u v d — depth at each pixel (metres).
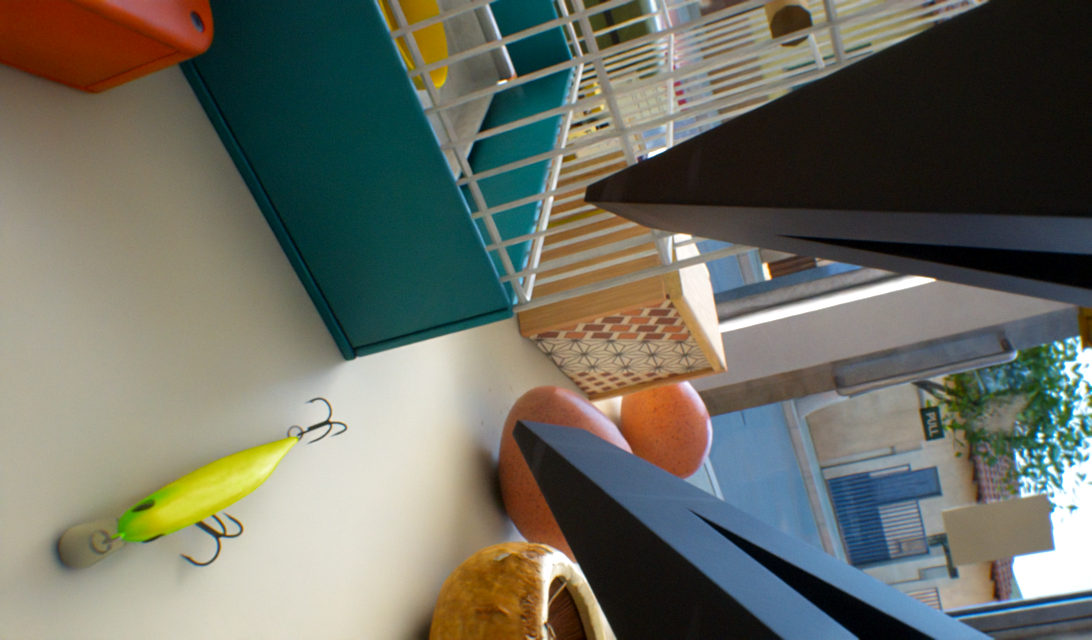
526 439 0.093
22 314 0.199
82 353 0.212
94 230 0.225
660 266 0.295
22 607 0.183
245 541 0.250
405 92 0.269
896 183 0.066
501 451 0.411
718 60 0.256
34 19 0.193
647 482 0.092
